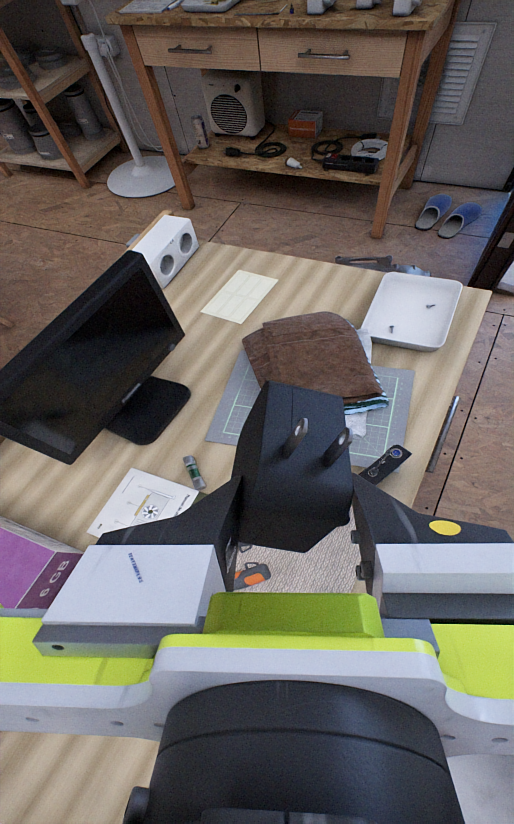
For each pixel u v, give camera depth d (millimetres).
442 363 557
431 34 1179
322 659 76
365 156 1621
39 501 521
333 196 1922
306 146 1741
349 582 434
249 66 1300
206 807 61
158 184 2067
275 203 1942
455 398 607
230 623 83
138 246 646
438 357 563
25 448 562
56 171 2292
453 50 1424
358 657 76
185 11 1235
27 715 94
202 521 136
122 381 491
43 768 387
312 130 1732
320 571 442
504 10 1293
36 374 375
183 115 2015
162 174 2097
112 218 2022
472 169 1771
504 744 85
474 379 1369
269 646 80
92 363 431
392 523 127
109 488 519
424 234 1732
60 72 1841
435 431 510
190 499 498
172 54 1348
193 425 551
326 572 441
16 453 560
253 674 75
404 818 59
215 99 1688
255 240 1828
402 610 104
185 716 77
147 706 87
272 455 159
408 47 1114
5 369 360
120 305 426
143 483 514
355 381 495
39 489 529
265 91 1774
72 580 111
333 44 1168
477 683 87
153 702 85
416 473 487
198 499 496
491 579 104
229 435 536
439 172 1833
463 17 1340
